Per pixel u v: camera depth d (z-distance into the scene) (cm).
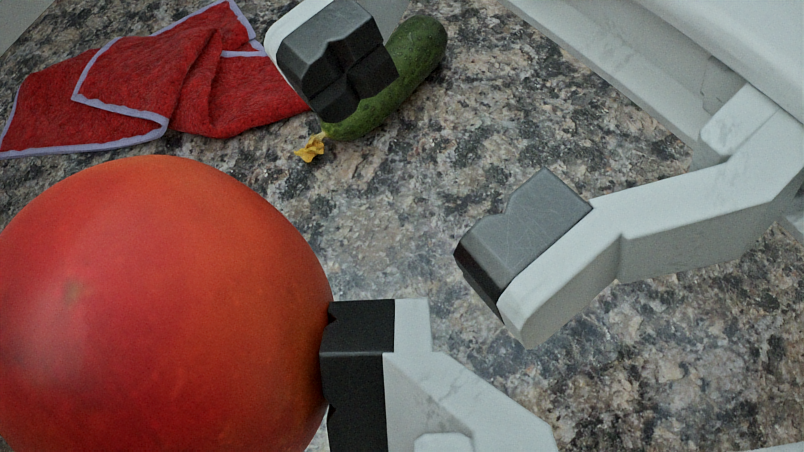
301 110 51.3
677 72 10.5
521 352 39.5
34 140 53.3
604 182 45.9
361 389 7.9
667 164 46.3
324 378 7.8
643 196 7.8
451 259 43.5
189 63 51.4
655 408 36.6
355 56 10.9
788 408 35.4
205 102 50.2
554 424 36.8
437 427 6.7
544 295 7.7
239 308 7.3
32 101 55.2
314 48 10.6
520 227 8.2
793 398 35.7
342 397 7.9
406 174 47.8
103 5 64.4
